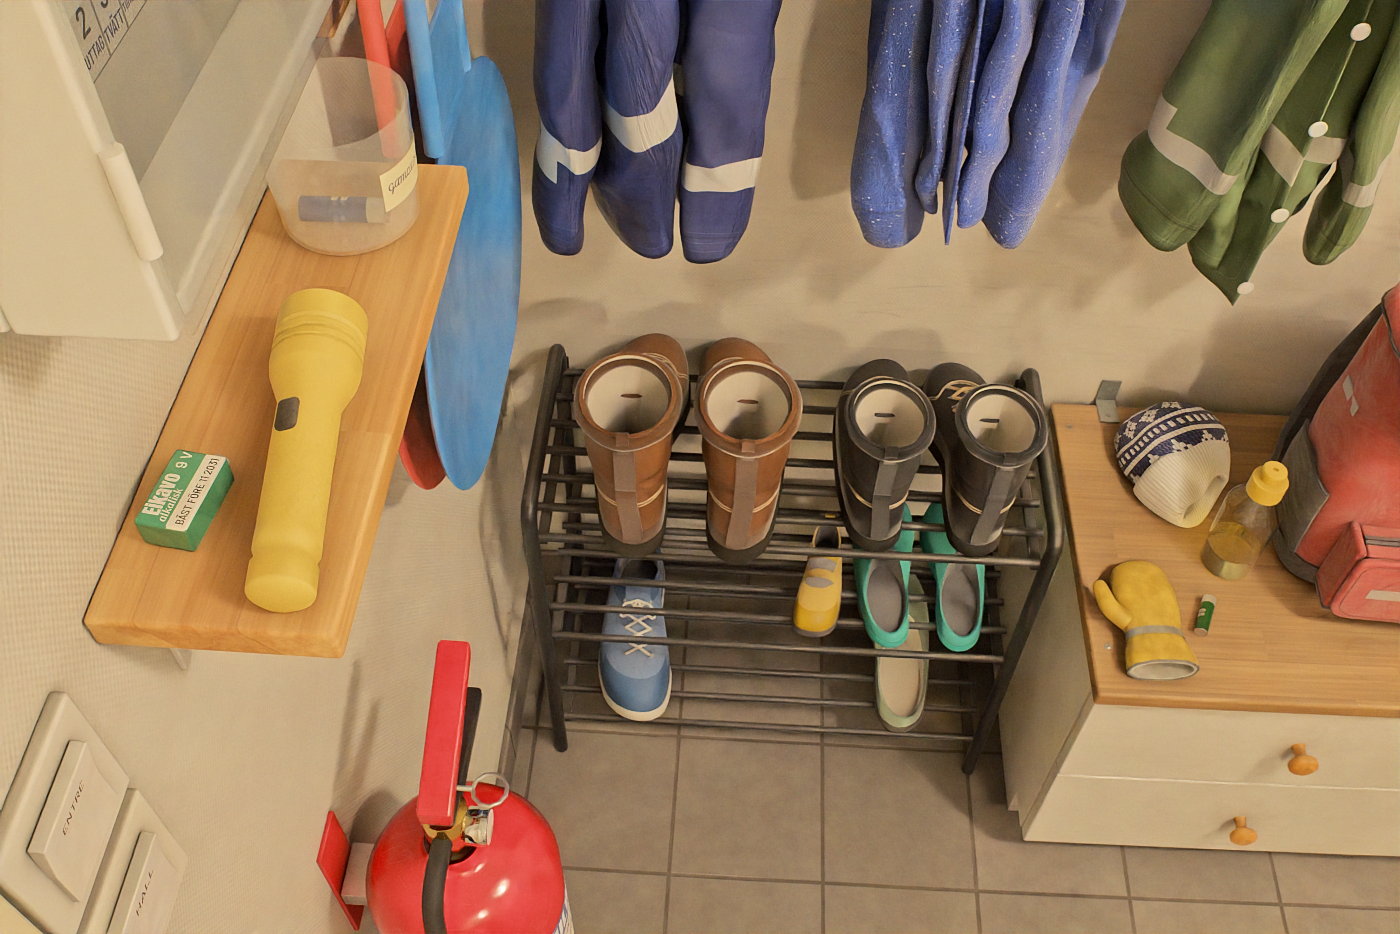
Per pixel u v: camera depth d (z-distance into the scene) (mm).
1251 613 1370
